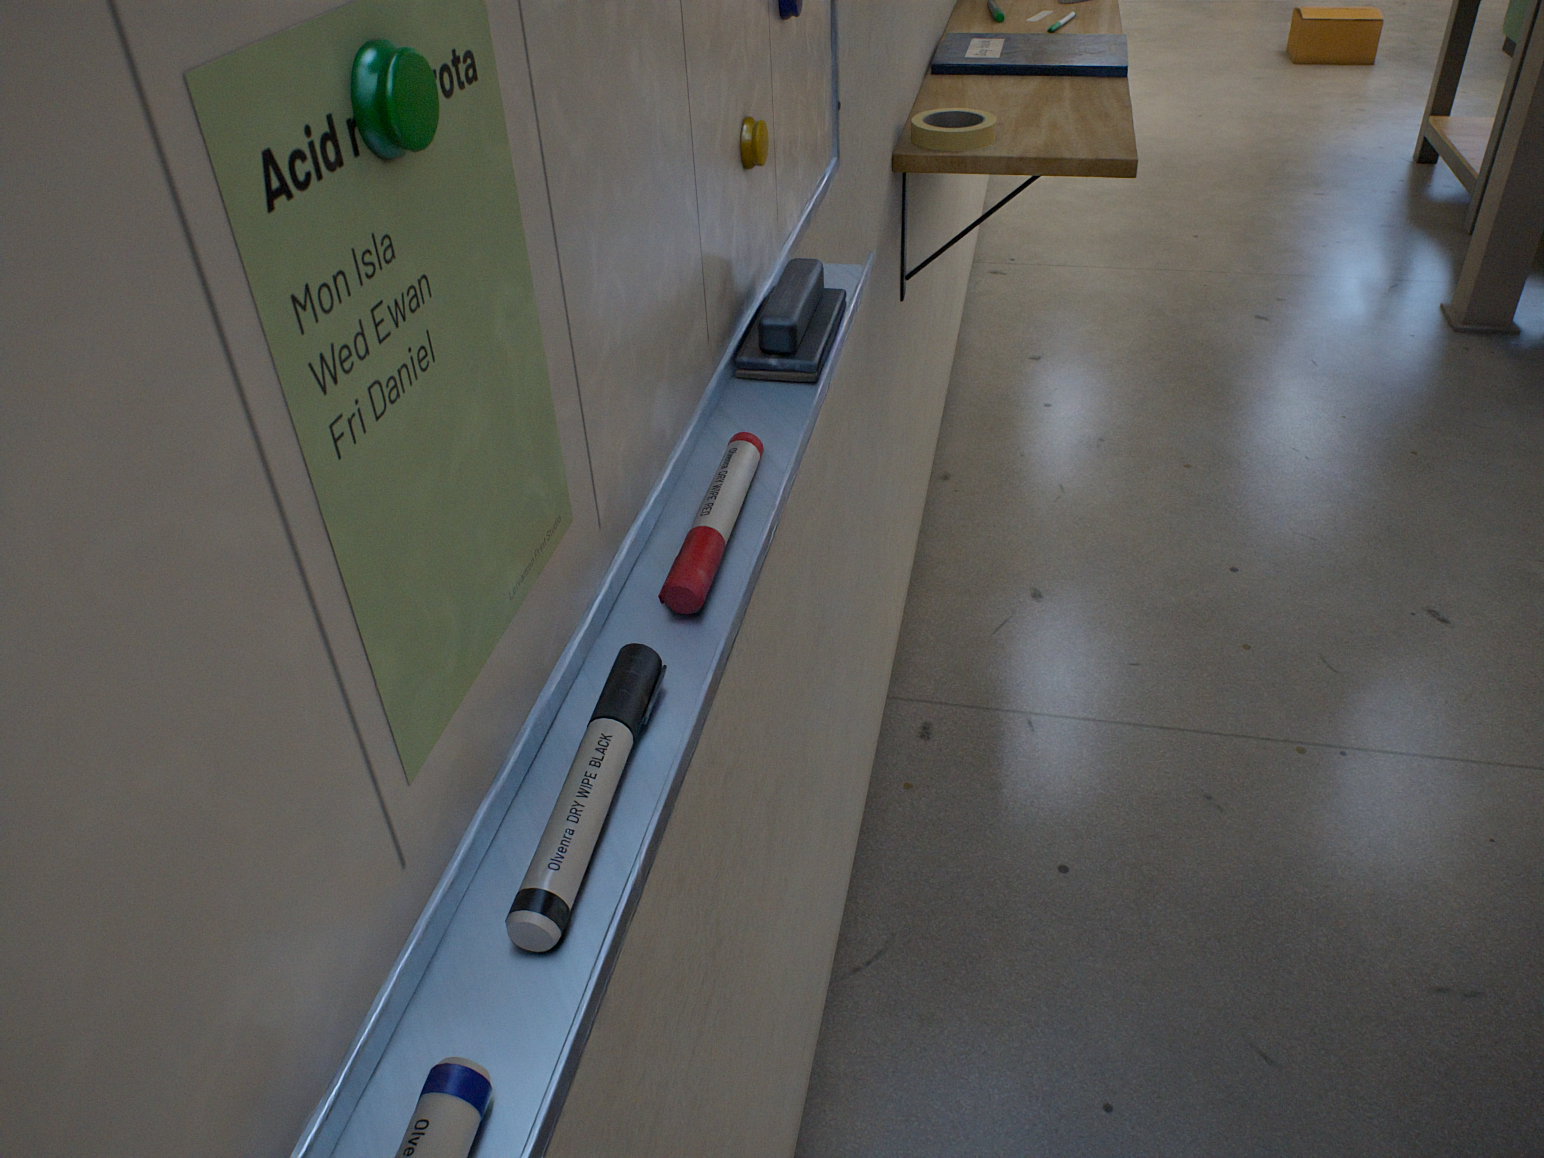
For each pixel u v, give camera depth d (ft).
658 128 1.774
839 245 3.749
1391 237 11.931
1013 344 10.339
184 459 0.824
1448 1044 4.846
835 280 2.672
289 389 0.934
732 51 2.145
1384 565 7.511
